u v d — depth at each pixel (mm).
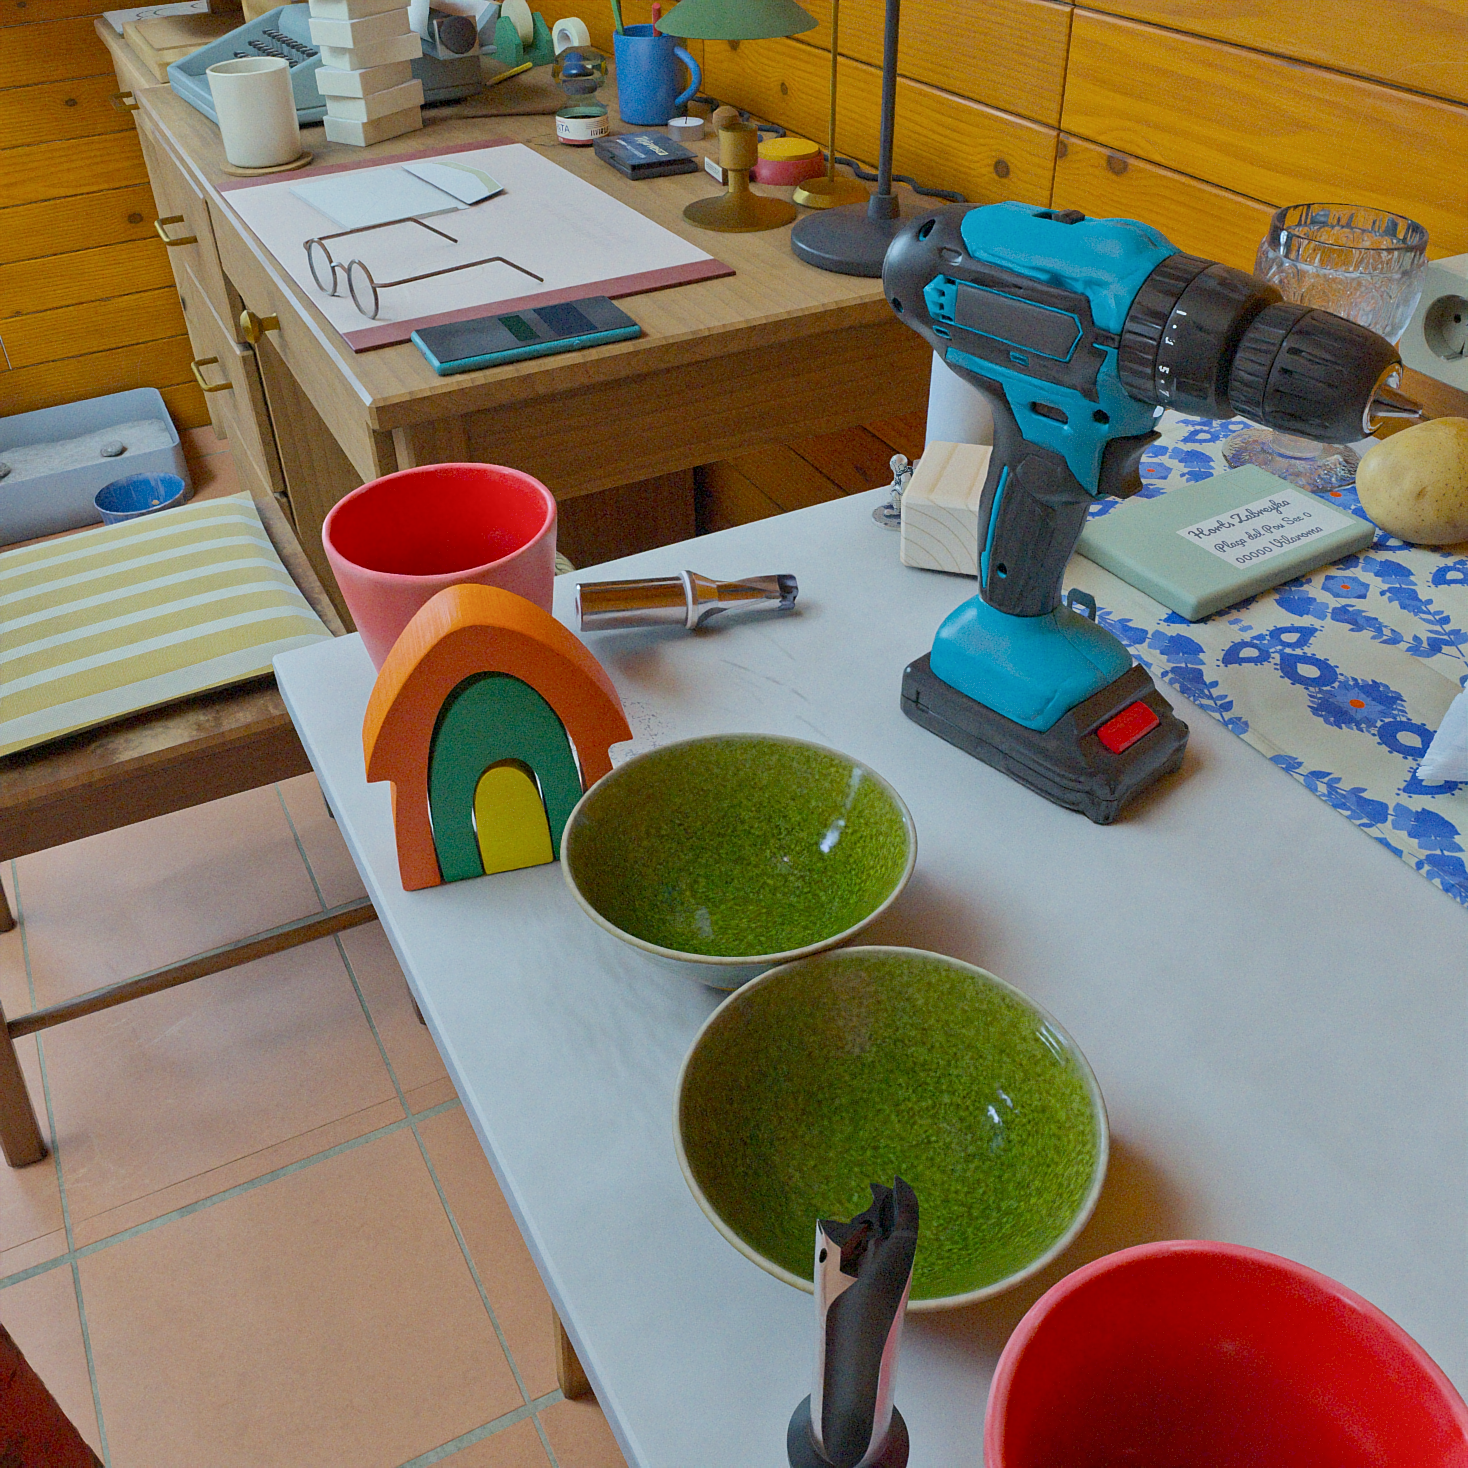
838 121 1361
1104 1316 321
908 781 606
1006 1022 433
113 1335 1163
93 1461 524
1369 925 531
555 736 528
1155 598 714
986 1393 386
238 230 1199
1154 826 579
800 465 1665
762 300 1021
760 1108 433
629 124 1457
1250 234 943
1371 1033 488
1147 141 1002
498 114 1493
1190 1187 439
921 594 729
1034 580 573
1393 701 645
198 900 1594
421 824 535
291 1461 1077
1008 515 562
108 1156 1311
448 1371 1137
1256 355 445
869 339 1085
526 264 1085
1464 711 592
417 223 1099
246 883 1616
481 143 1391
